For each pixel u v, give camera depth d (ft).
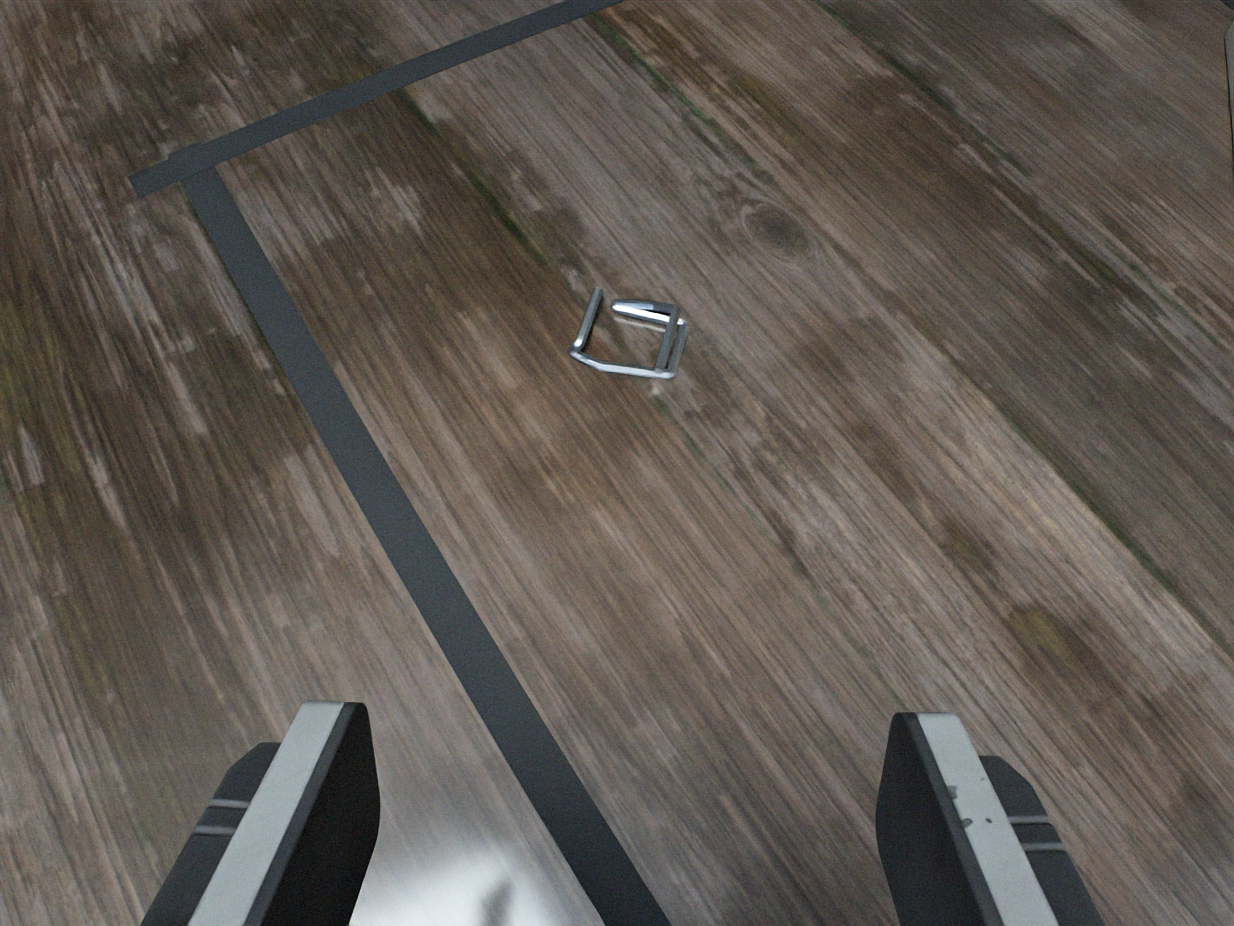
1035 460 0.982
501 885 0.758
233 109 1.200
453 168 1.157
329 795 0.321
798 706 0.843
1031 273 1.113
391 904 0.746
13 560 0.878
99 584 0.870
